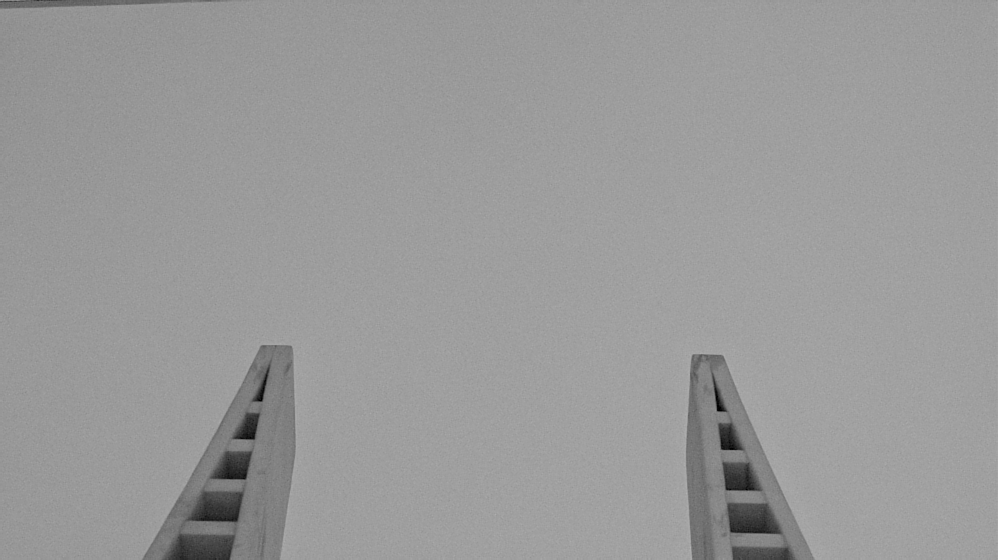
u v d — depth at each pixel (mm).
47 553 566
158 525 567
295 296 565
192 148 562
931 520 575
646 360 570
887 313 572
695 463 319
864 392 573
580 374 569
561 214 567
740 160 568
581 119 566
